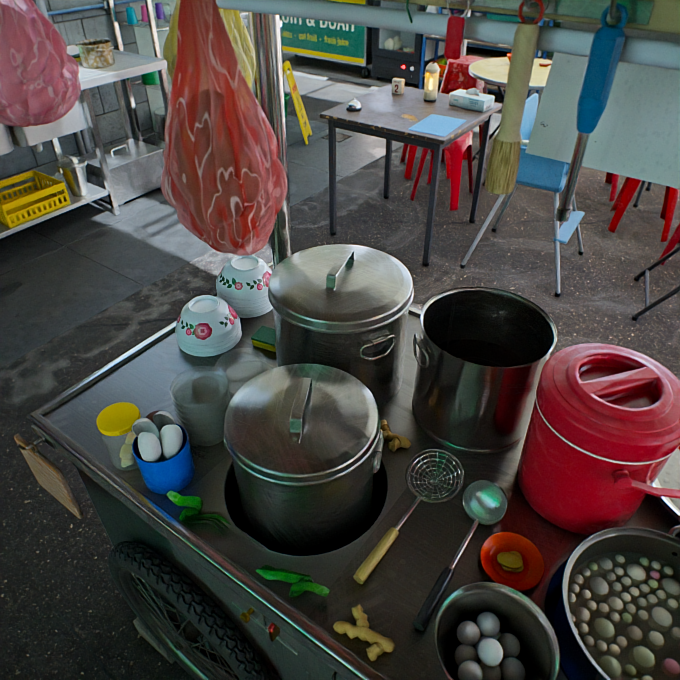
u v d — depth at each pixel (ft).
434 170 9.338
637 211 12.360
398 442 3.655
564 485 3.019
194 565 3.757
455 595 2.680
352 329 3.429
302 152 15.063
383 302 3.517
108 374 4.276
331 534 3.209
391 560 3.087
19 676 4.946
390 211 12.292
